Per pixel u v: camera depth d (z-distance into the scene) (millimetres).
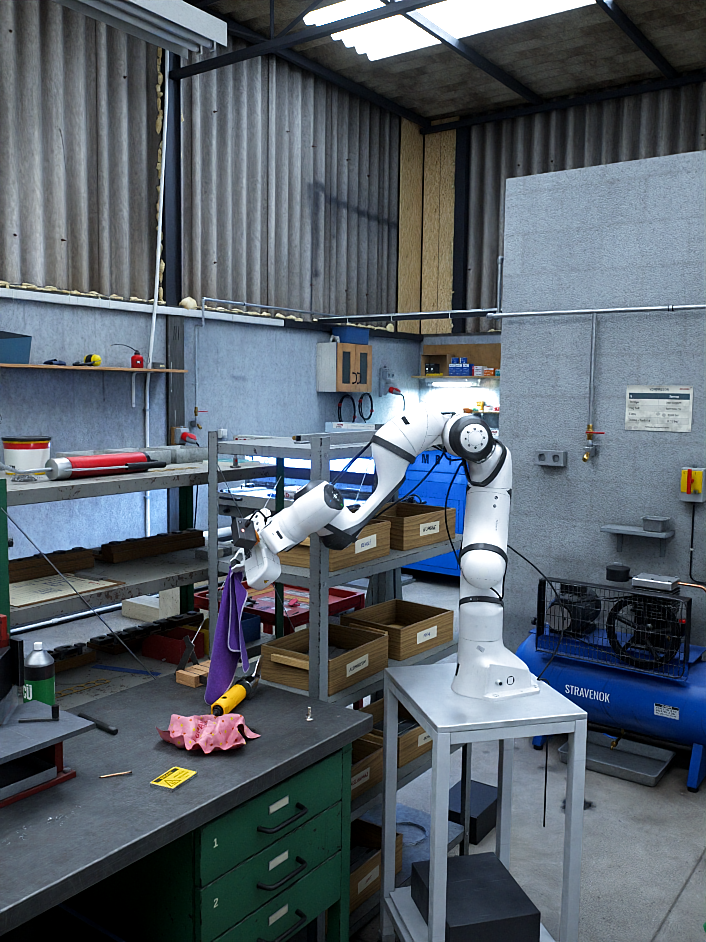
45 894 1303
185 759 1762
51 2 5505
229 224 6915
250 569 1987
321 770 1927
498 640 2131
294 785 1849
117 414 6090
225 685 2054
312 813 1910
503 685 2130
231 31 5895
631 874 2862
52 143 5588
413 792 3432
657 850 3015
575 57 7384
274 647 2370
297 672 2327
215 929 1674
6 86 5282
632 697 3597
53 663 1882
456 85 8084
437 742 1935
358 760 2594
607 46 7075
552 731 2009
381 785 2498
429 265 9220
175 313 6417
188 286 6659
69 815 1524
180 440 6465
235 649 2035
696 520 3813
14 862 1370
